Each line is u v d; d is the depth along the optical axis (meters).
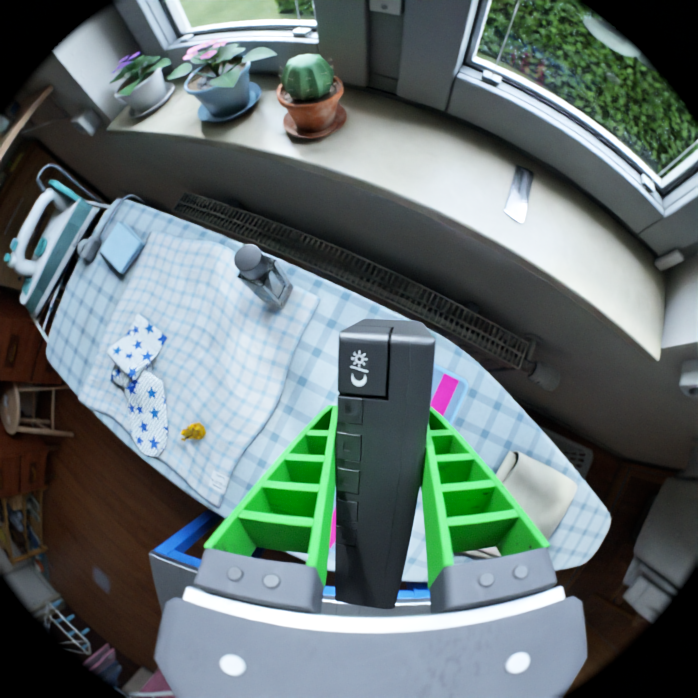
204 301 0.422
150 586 1.155
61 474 1.260
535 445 0.377
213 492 0.385
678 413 0.391
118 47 0.265
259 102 0.367
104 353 0.420
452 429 0.109
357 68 0.305
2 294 0.804
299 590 0.058
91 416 1.300
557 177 0.332
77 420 1.301
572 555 0.343
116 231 0.430
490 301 0.530
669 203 0.214
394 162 0.340
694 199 0.160
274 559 1.178
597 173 0.264
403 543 0.107
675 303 0.276
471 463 0.097
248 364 0.407
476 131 0.346
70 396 1.322
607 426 0.819
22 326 0.824
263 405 0.399
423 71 0.271
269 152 0.352
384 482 0.105
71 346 0.428
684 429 0.419
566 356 0.548
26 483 0.940
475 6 0.156
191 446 0.396
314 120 0.317
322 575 0.073
